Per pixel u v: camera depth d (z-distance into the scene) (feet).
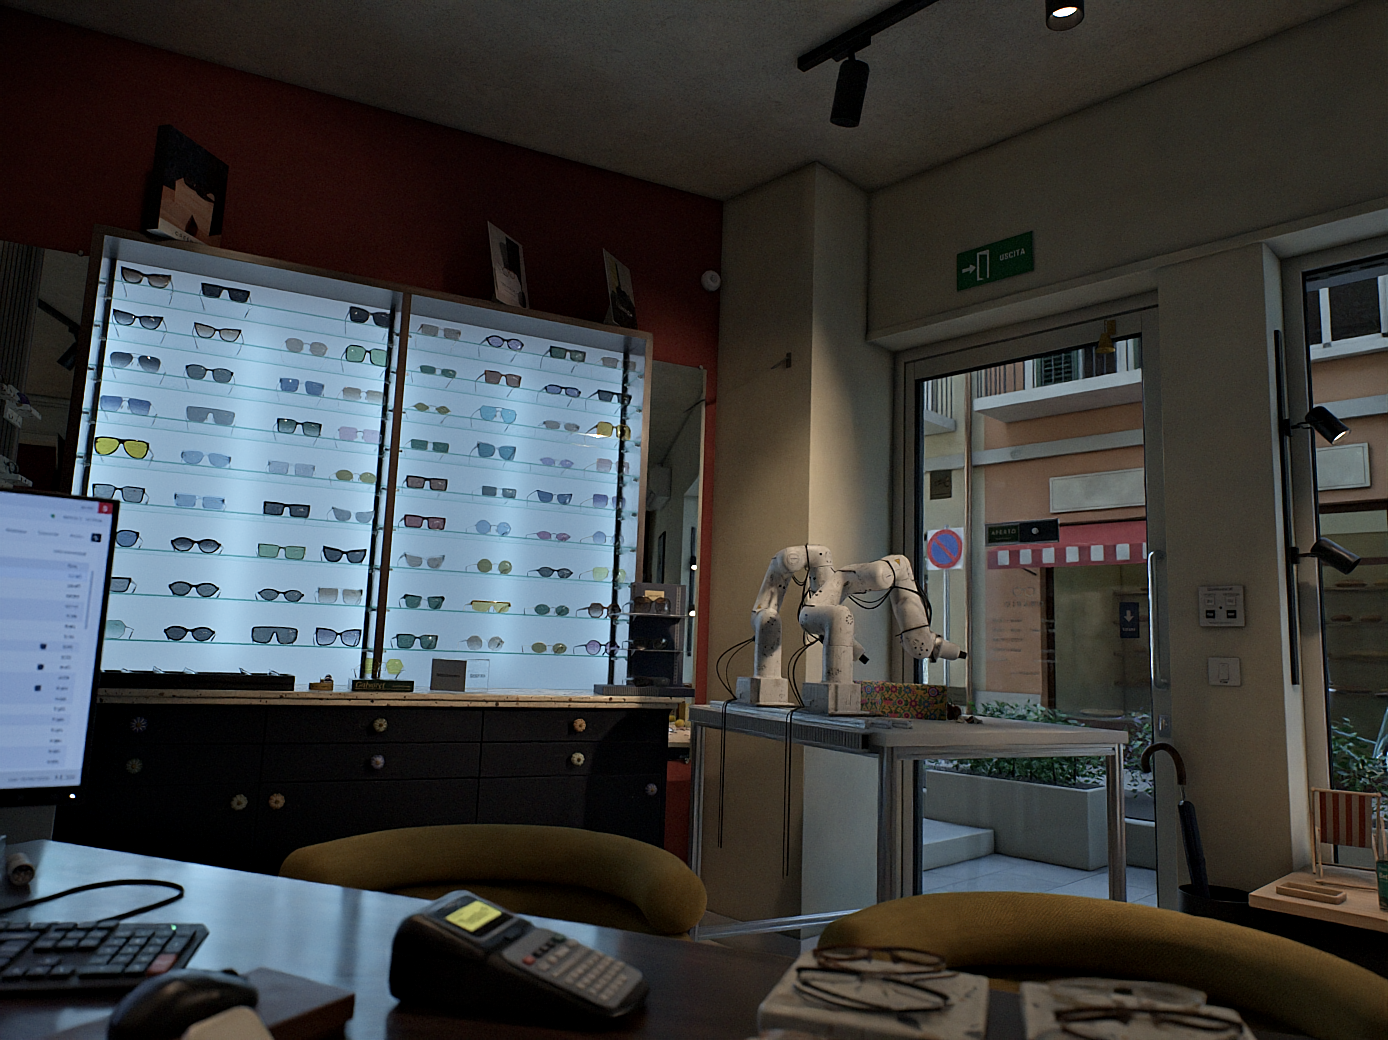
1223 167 9.510
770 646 9.112
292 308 10.404
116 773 8.179
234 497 9.945
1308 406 9.285
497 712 9.682
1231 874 8.698
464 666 9.550
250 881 4.109
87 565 3.814
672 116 11.139
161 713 8.375
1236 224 9.355
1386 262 9.489
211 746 8.518
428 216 11.312
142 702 8.241
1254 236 9.186
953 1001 2.764
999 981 4.182
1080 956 4.151
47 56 9.731
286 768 8.767
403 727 9.262
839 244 12.228
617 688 10.267
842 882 11.307
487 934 2.842
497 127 11.518
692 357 12.697
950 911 4.152
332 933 3.425
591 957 2.907
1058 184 10.789
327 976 2.986
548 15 9.443
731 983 3.061
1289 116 9.127
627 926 4.920
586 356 11.887
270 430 10.170
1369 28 8.728
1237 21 9.153
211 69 10.416
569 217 12.124
